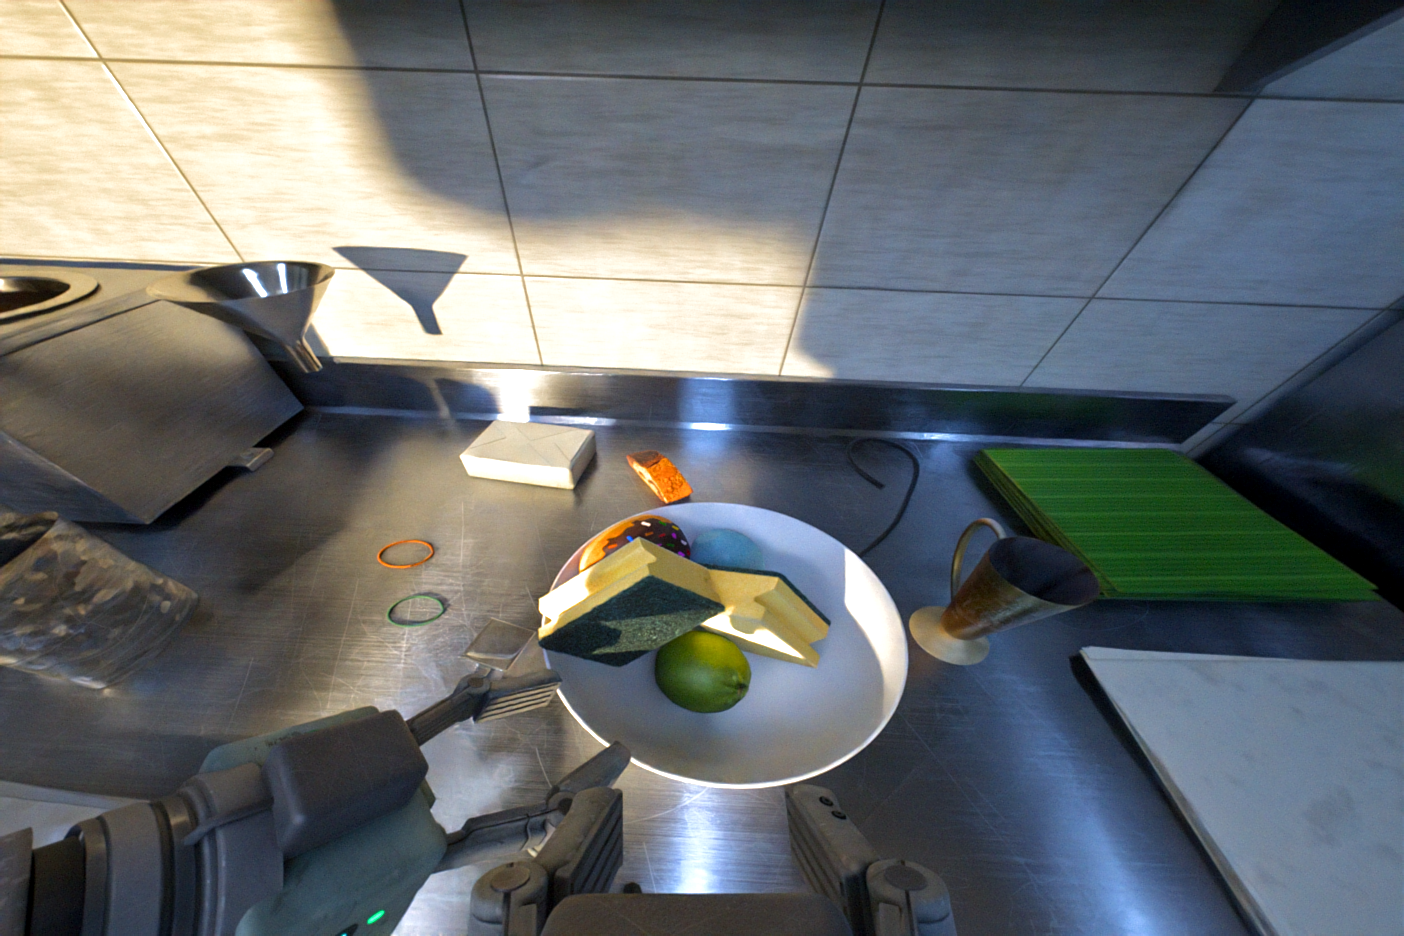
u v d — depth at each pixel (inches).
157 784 12.03
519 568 17.88
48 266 19.69
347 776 5.53
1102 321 20.87
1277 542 18.69
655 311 21.52
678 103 15.43
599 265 19.92
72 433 16.08
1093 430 24.98
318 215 18.82
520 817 7.00
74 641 12.67
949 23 13.66
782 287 20.31
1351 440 20.10
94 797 11.34
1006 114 15.26
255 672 14.42
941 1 13.32
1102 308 20.39
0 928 4.01
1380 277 18.79
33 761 12.37
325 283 15.37
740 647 14.40
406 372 24.03
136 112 16.34
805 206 17.72
